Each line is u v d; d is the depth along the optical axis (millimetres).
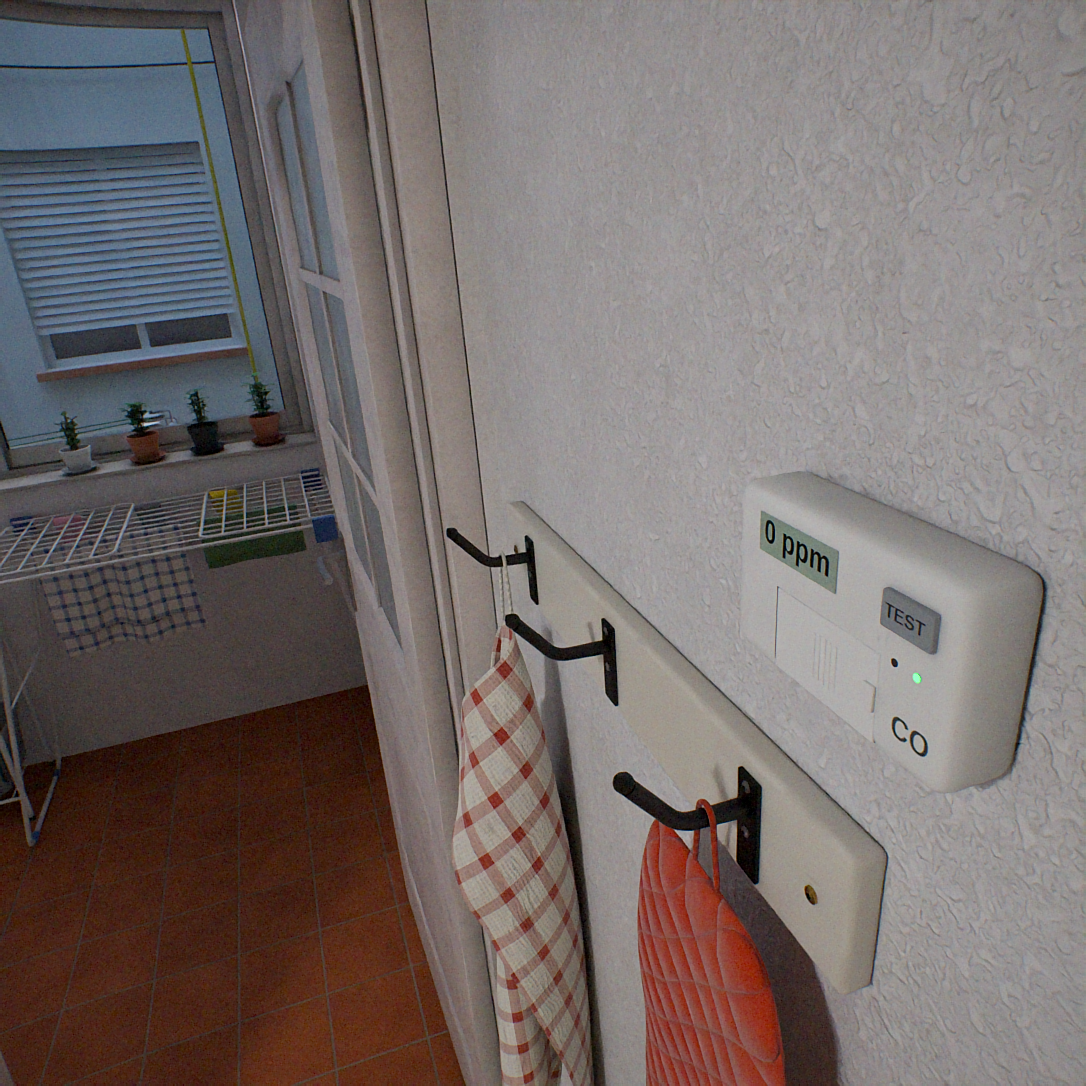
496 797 733
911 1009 339
